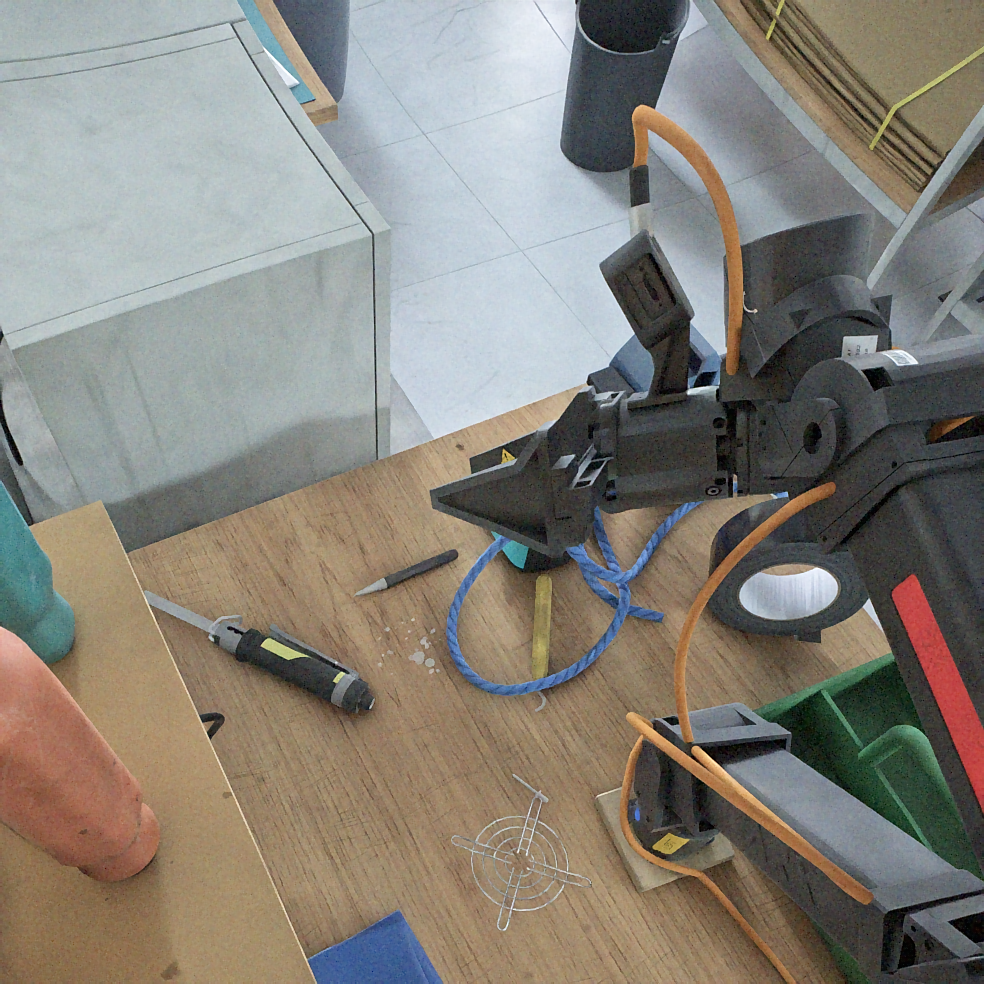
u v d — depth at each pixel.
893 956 0.361
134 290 0.675
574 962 0.617
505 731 0.691
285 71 1.213
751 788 0.463
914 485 0.298
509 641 0.725
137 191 0.725
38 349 0.657
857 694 0.709
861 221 0.342
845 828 0.414
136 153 0.745
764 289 0.356
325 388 0.836
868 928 0.366
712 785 0.391
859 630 0.738
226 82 0.788
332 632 0.725
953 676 0.296
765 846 0.453
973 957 0.302
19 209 0.711
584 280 2.150
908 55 1.980
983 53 1.961
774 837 0.442
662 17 2.217
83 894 0.218
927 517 0.294
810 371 0.331
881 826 0.412
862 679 0.690
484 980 0.610
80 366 0.688
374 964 0.604
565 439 0.483
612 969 0.616
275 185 0.733
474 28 2.578
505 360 2.026
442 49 2.540
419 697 0.702
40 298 0.669
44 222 0.706
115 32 0.803
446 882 0.638
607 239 2.219
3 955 0.211
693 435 0.394
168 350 0.715
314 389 0.831
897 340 2.094
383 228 0.713
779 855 0.441
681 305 0.369
